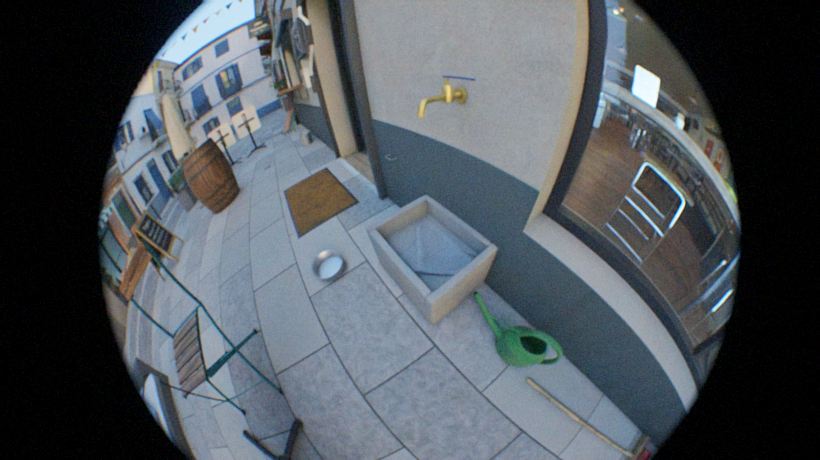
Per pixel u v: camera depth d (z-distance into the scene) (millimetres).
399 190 1232
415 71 550
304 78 1416
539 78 286
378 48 583
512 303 854
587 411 432
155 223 885
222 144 2445
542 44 216
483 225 757
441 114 603
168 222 2122
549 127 348
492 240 757
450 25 326
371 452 464
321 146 2405
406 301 945
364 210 1399
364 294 979
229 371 612
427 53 457
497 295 925
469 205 763
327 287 1012
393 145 978
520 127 413
